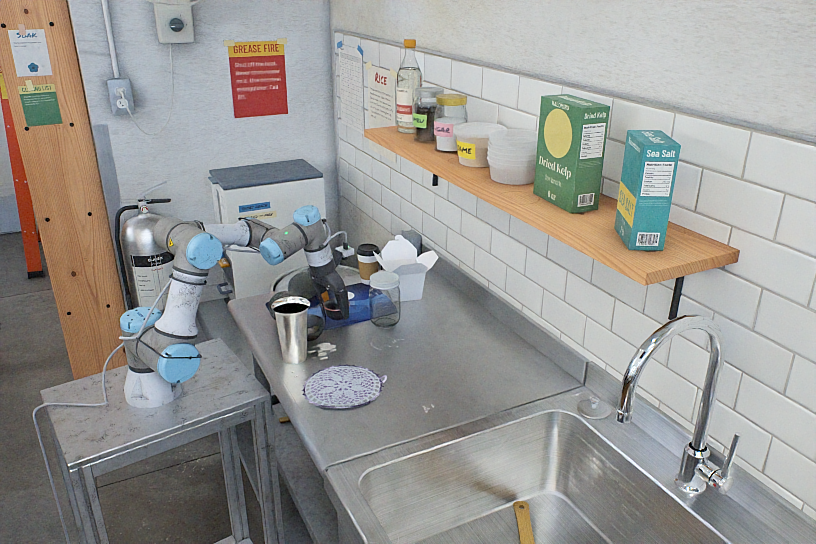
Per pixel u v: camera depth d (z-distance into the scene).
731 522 1.135
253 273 2.404
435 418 1.396
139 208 2.323
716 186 1.110
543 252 1.570
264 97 2.489
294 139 2.601
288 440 1.896
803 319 1.016
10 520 2.346
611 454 1.322
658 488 1.221
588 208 1.256
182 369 1.444
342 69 2.446
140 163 2.383
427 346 1.657
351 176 2.574
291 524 2.041
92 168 2.470
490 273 1.797
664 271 1.027
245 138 2.516
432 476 1.330
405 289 1.855
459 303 1.865
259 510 2.394
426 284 1.974
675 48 1.139
